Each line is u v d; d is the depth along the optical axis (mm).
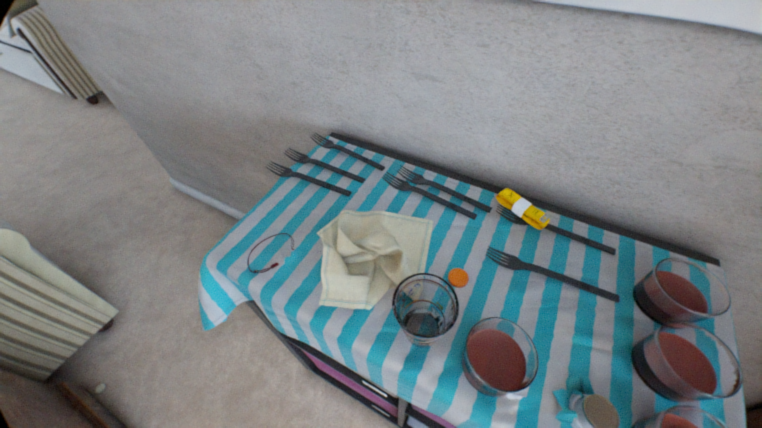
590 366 403
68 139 2015
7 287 852
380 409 997
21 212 1620
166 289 1323
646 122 431
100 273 1379
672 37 360
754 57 338
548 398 380
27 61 2100
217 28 703
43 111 2237
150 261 1413
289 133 855
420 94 572
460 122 573
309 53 628
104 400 1064
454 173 637
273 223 562
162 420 1024
